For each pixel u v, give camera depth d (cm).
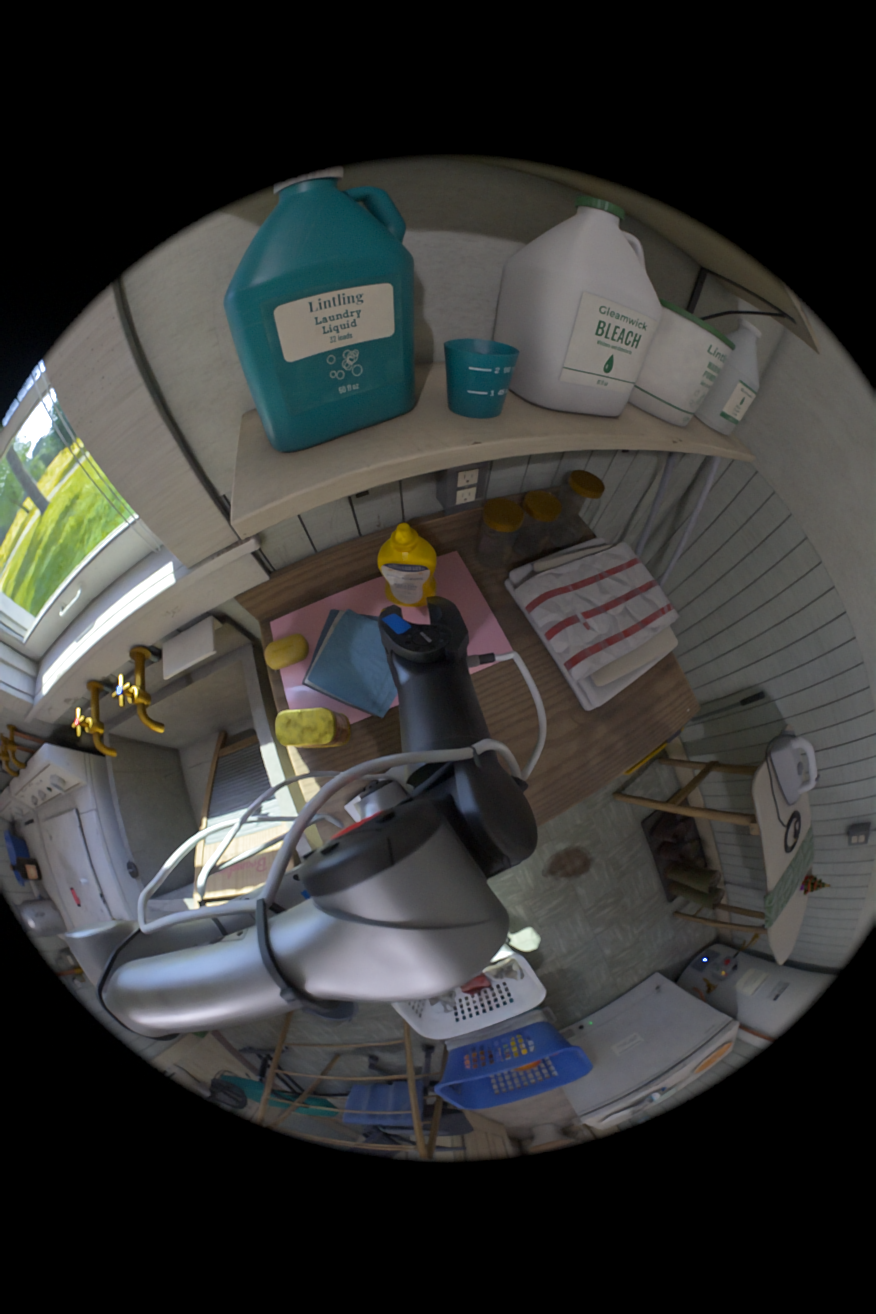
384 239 5.4
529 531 66.2
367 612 57.2
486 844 13.0
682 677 55.6
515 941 104.2
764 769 52.6
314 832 51.7
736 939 74.3
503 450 20.6
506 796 15.4
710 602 90.0
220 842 49.3
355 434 19.4
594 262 6.9
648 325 11.6
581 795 47.3
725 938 83.5
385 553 44.6
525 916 109.4
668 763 128.0
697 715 112.6
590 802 129.4
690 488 77.5
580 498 63.2
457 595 59.1
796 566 49.1
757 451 44.9
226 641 55.0
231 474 28.9
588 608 50.4
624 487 67.8
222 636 53.0
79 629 31.1
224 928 11.5
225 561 37.7
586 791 47.5
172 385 13.9
